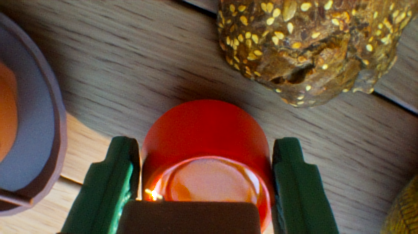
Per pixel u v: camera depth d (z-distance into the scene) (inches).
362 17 6.41
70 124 8.68
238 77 8.42
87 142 8.87
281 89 7.87
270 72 7.32
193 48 8.14
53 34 7.89
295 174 6.01
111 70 8.25
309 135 9.01
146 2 7.74
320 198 5.49
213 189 7.22
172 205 3.54
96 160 9.05
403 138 9.16
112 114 8.63
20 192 9.07
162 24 7.92
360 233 10.26
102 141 8.87
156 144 7.16
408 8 6.77
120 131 8.79
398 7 6.70
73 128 8.72
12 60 7.89
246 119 7.67
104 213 5.28
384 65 7.54
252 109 8.71
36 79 8.08
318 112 8.79
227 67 8.32
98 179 5.93
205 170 7.06
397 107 8.95
